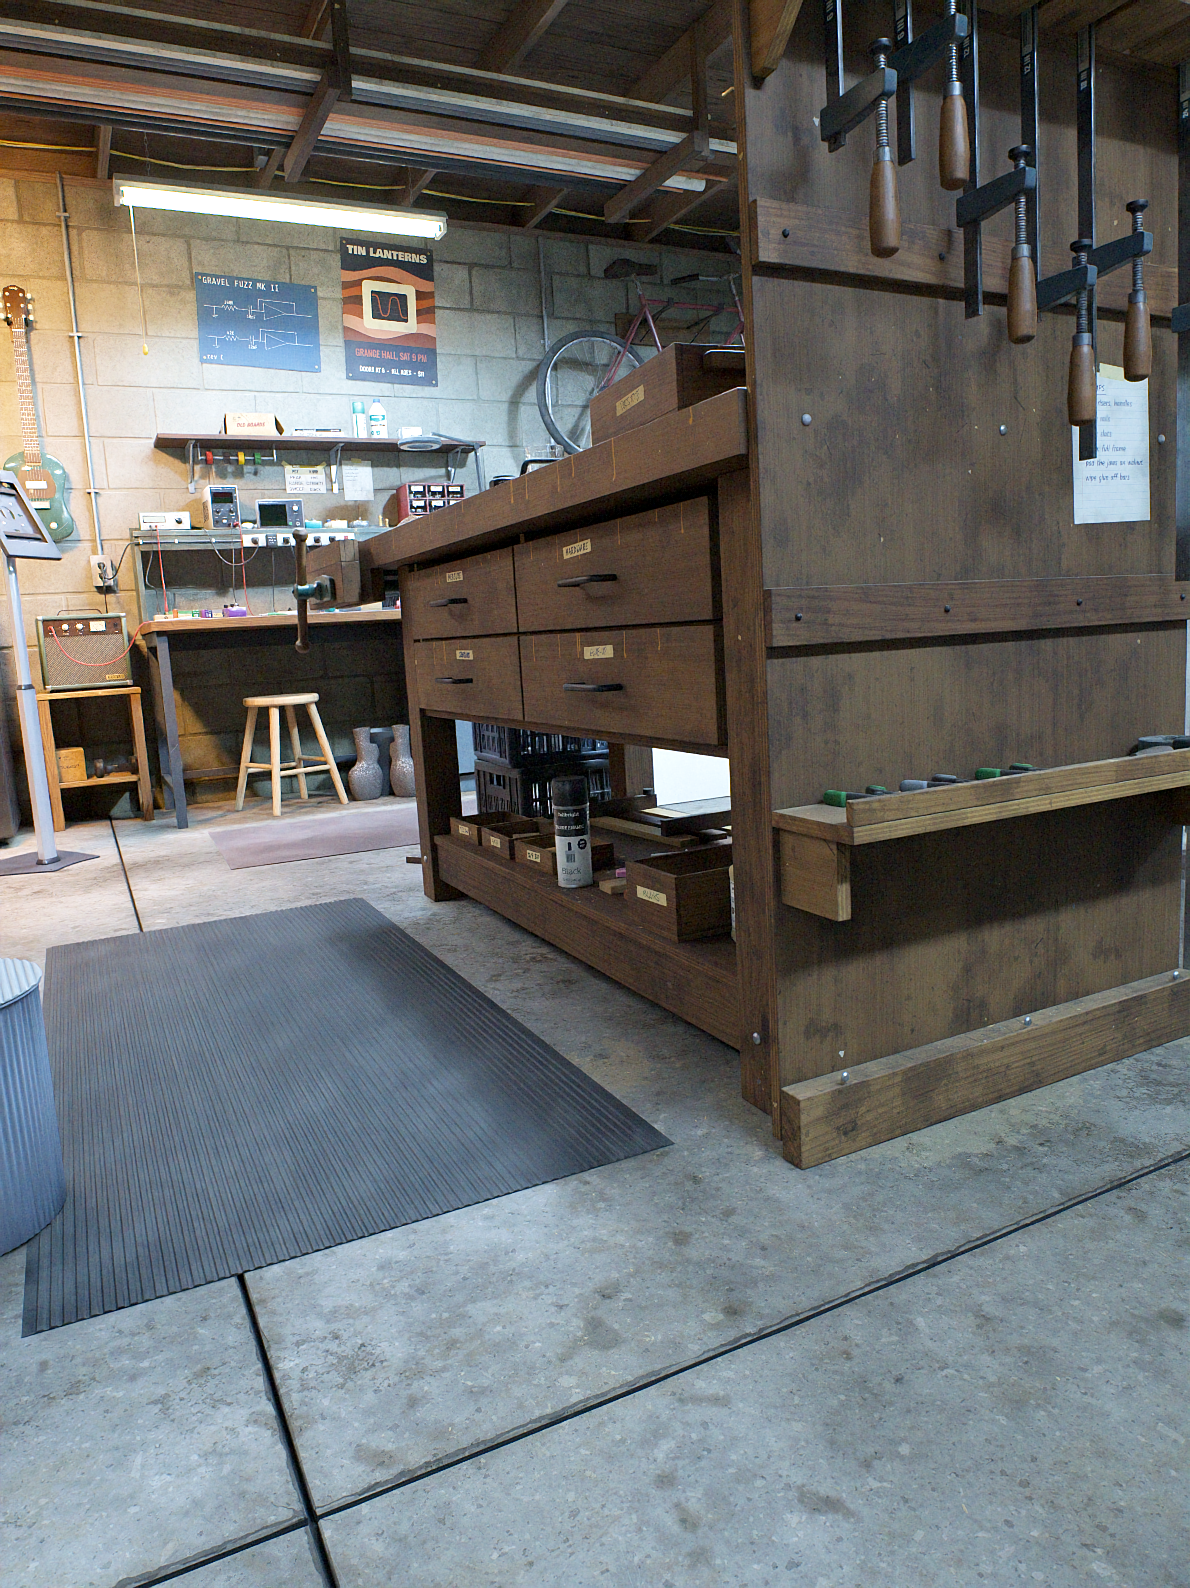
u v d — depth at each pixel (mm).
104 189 4103
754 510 1148
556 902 1935
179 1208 1200
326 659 4692
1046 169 1274
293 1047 1679
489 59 3586
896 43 1108
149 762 4404
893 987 1298
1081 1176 1163
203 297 4303
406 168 4454
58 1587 709
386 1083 1517
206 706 4483
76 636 4004
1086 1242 1041
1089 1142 1236
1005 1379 860
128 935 2410
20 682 3240
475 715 2205
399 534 2284
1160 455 1418
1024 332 1116
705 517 1316
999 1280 990
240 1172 1278
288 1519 760
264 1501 777
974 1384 857
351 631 4666
